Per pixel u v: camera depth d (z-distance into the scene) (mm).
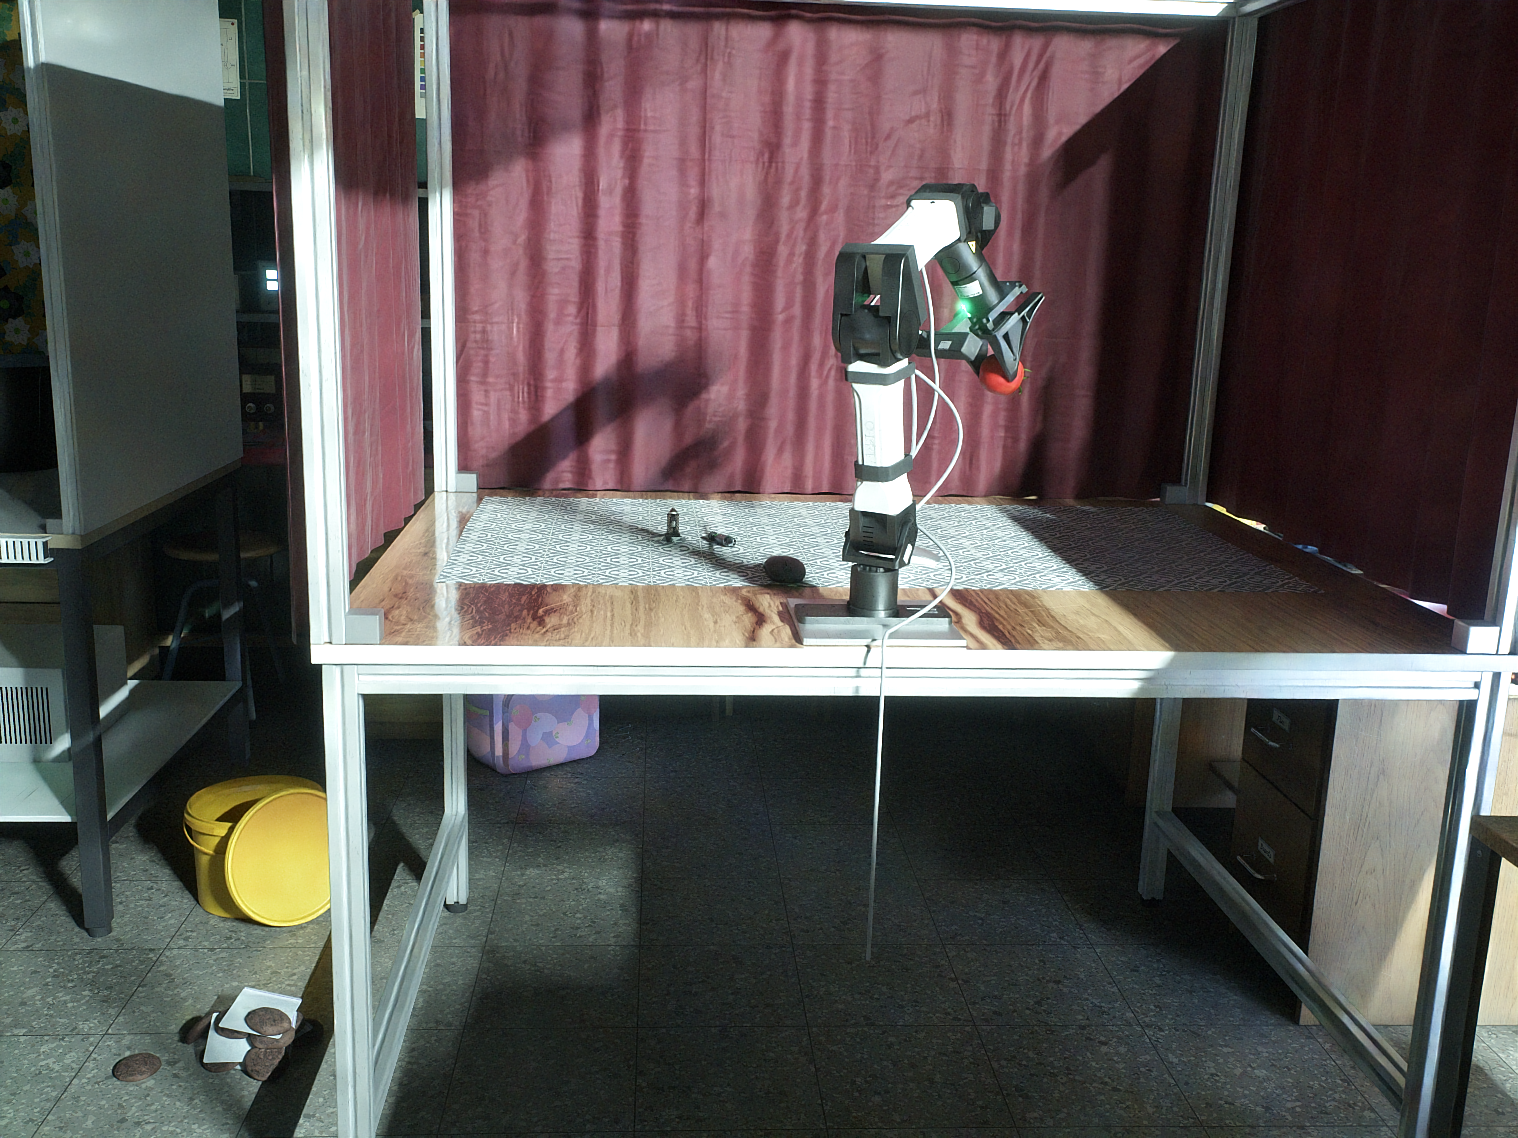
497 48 2628
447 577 2063
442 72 2575
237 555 3566
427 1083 2345
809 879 3134
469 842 3270
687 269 2747
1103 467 2909
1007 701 4233
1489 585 1854
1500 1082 2457
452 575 2076
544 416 2773
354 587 3768
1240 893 2628
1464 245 2015
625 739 3960
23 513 2776
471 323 2729
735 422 2828
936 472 2855
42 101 2439
